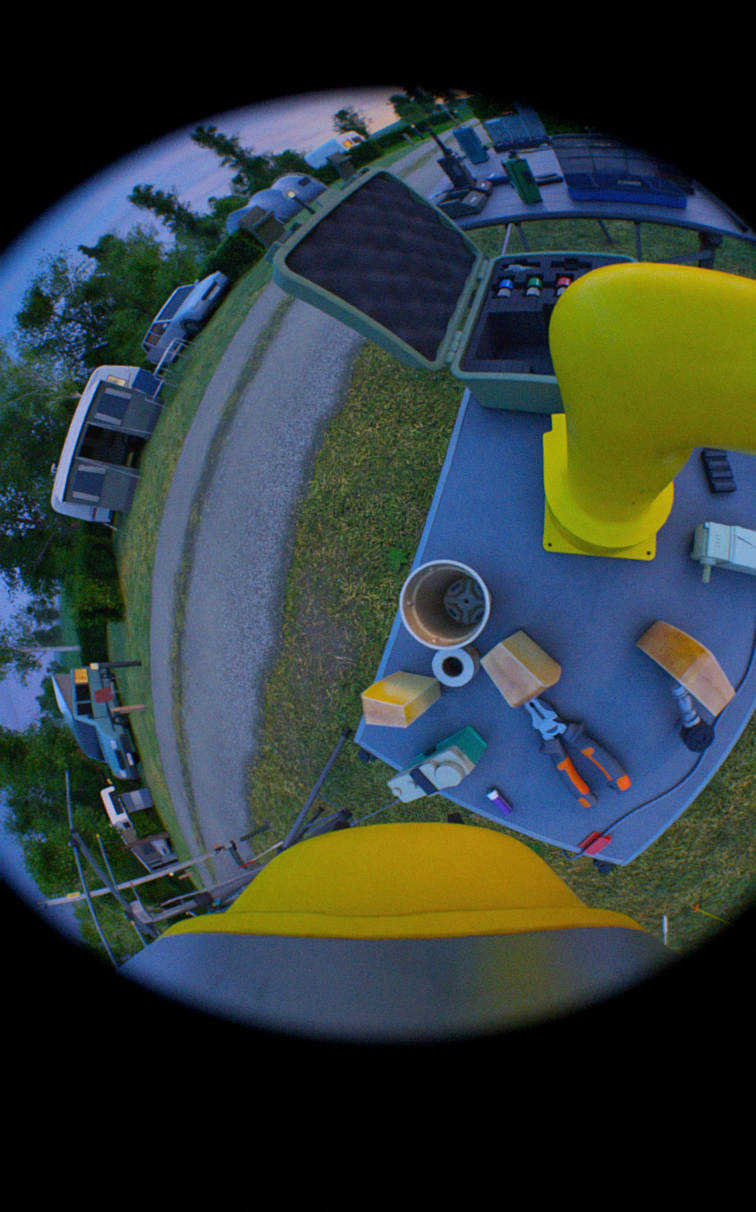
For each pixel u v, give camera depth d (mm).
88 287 5799
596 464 123
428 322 261
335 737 1217
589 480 150
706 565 182
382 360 1252
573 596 280
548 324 254
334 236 152
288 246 134
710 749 155
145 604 3495
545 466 238
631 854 163
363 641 1171
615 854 177
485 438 347
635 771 205
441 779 258
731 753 368
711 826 302
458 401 1013
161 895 7942
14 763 4376
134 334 7123
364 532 1210
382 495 1175
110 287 6890
